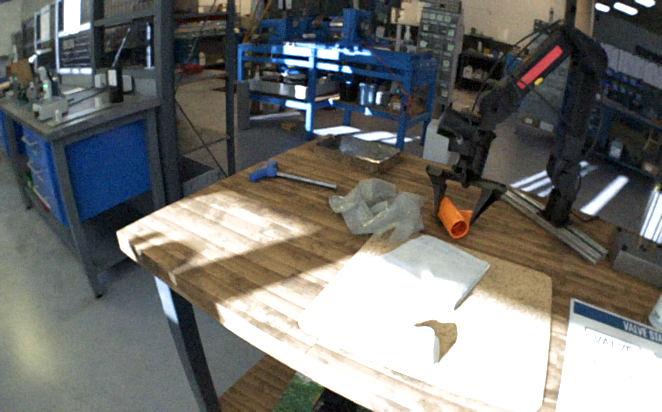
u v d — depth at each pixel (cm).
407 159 103.3
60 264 177.3
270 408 100.5
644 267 56.0
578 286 56.2
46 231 203.9
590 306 51.0
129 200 220.3
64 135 119.7
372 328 47.7
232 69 192.1
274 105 501.0
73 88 199.9
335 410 69.5
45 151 122.0
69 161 133.0
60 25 209.5
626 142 597.3
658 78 338.3
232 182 84.0
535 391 37.4
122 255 168.2
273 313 49.6
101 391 114.5
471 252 64.2
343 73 567.1
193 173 238.6
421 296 52.8
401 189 85.9
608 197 315.7
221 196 77.8
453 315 50.1
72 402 105.7
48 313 143.3
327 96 386.6
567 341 44.7
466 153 62.4
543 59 57.9
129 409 110.9
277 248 62.9
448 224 68.2
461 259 61.0
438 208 72.4
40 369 113.9
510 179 326.9
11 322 130.8
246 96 381.4
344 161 96.3
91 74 194.1
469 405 37.0
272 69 637.8
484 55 688.6
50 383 109.7
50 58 488.8
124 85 163.9
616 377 37.1
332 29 328.2
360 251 62.9
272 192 80.7
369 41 355.0
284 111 473.7
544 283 56.5
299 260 60.4
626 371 37.6
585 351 42.4
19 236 194.4
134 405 113.0
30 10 406.6
